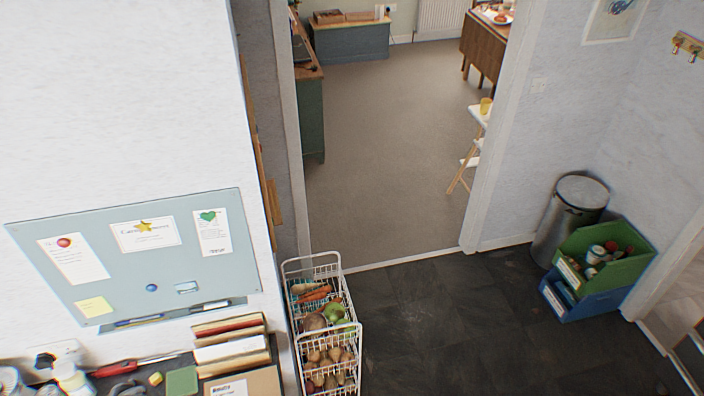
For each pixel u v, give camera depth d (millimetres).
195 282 1277
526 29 1957
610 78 2284
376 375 2382
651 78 2200
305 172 3667
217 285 1319
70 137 908
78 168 960
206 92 918
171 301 1316
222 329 1456
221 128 982
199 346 1426
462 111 4375
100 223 1062
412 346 2508
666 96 2136
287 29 1691
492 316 2651
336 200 3413
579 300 2723
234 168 1063
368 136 4053
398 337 2550
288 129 1992
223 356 1434
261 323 1485
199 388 1420
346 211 3323
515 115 2293
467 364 2427
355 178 3609
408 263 2954
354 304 2716
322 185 3545
